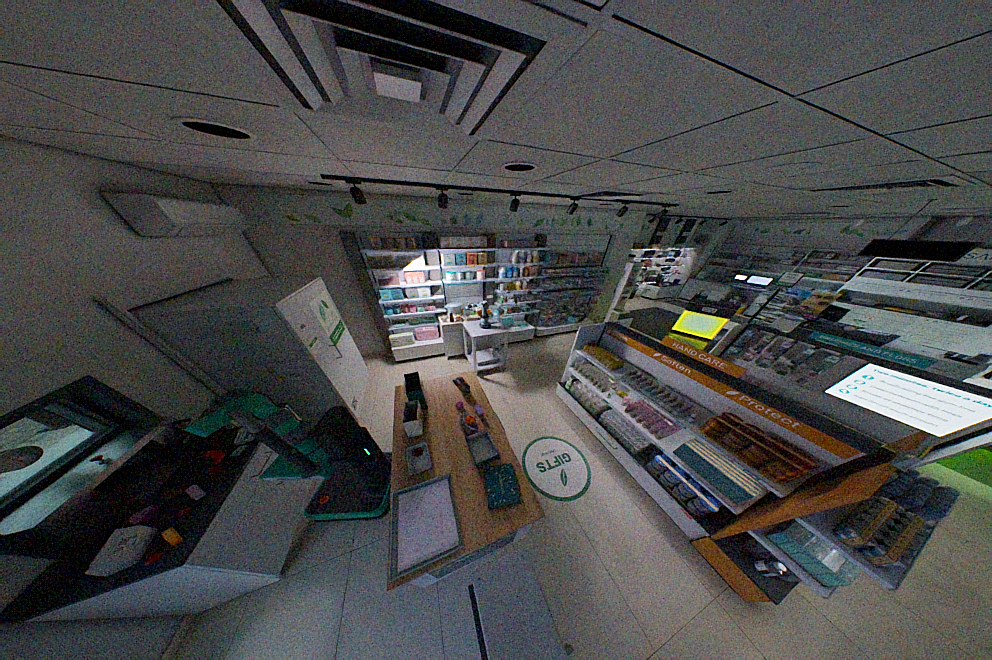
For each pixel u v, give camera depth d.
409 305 3.058
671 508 1.530
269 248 2.301
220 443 1.314
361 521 1.555
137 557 0.852
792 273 3.309
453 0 0.321
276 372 1.635
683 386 1.627
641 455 1.782
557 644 0.532
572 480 1.836
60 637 0.797
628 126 0.717
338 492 1.543
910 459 0.861
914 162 1.004
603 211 3.402
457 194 2.295
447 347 3.304
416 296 2.939
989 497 1.779
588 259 3.837
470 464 1.258
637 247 5.393
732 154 0.954
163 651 1.034
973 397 1.532
